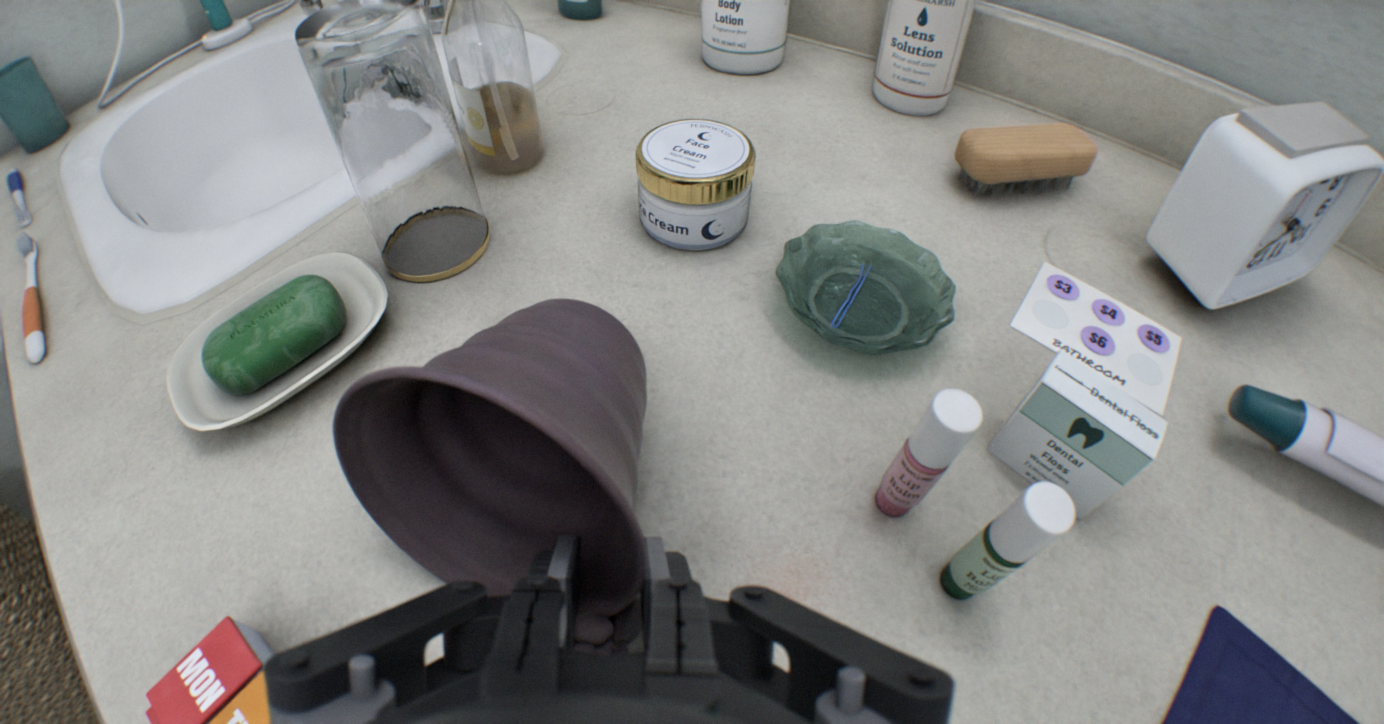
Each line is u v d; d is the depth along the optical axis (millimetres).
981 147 297
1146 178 315
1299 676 115
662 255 313
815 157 362
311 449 250
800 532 201
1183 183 222
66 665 643
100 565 214
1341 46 204
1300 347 207
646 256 314
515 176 382
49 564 214
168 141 622
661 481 223
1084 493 177
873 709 89
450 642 129
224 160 683
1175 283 252
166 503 235
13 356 319
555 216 347
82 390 291
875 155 357
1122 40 318
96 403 282
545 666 89
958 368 240
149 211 569
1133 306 247
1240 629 136
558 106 443
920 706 81
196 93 635
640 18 558
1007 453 202
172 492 239
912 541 192
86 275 371
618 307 290
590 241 327
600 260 316
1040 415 182
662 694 80
